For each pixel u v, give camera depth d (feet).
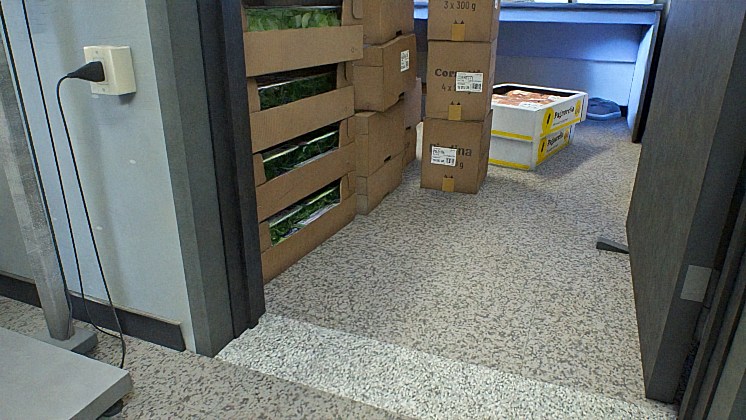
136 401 3.352
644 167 5.176
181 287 3.640
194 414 3.254
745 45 2.524
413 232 5.848
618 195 7.018
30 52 3.403
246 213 3.790
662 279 3.457
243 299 3.992
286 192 4.787
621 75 11.666
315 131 5.798
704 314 3.010
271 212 4.634
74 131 3.503
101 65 2.998
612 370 3.671
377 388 3.490
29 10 3.276
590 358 3.795
